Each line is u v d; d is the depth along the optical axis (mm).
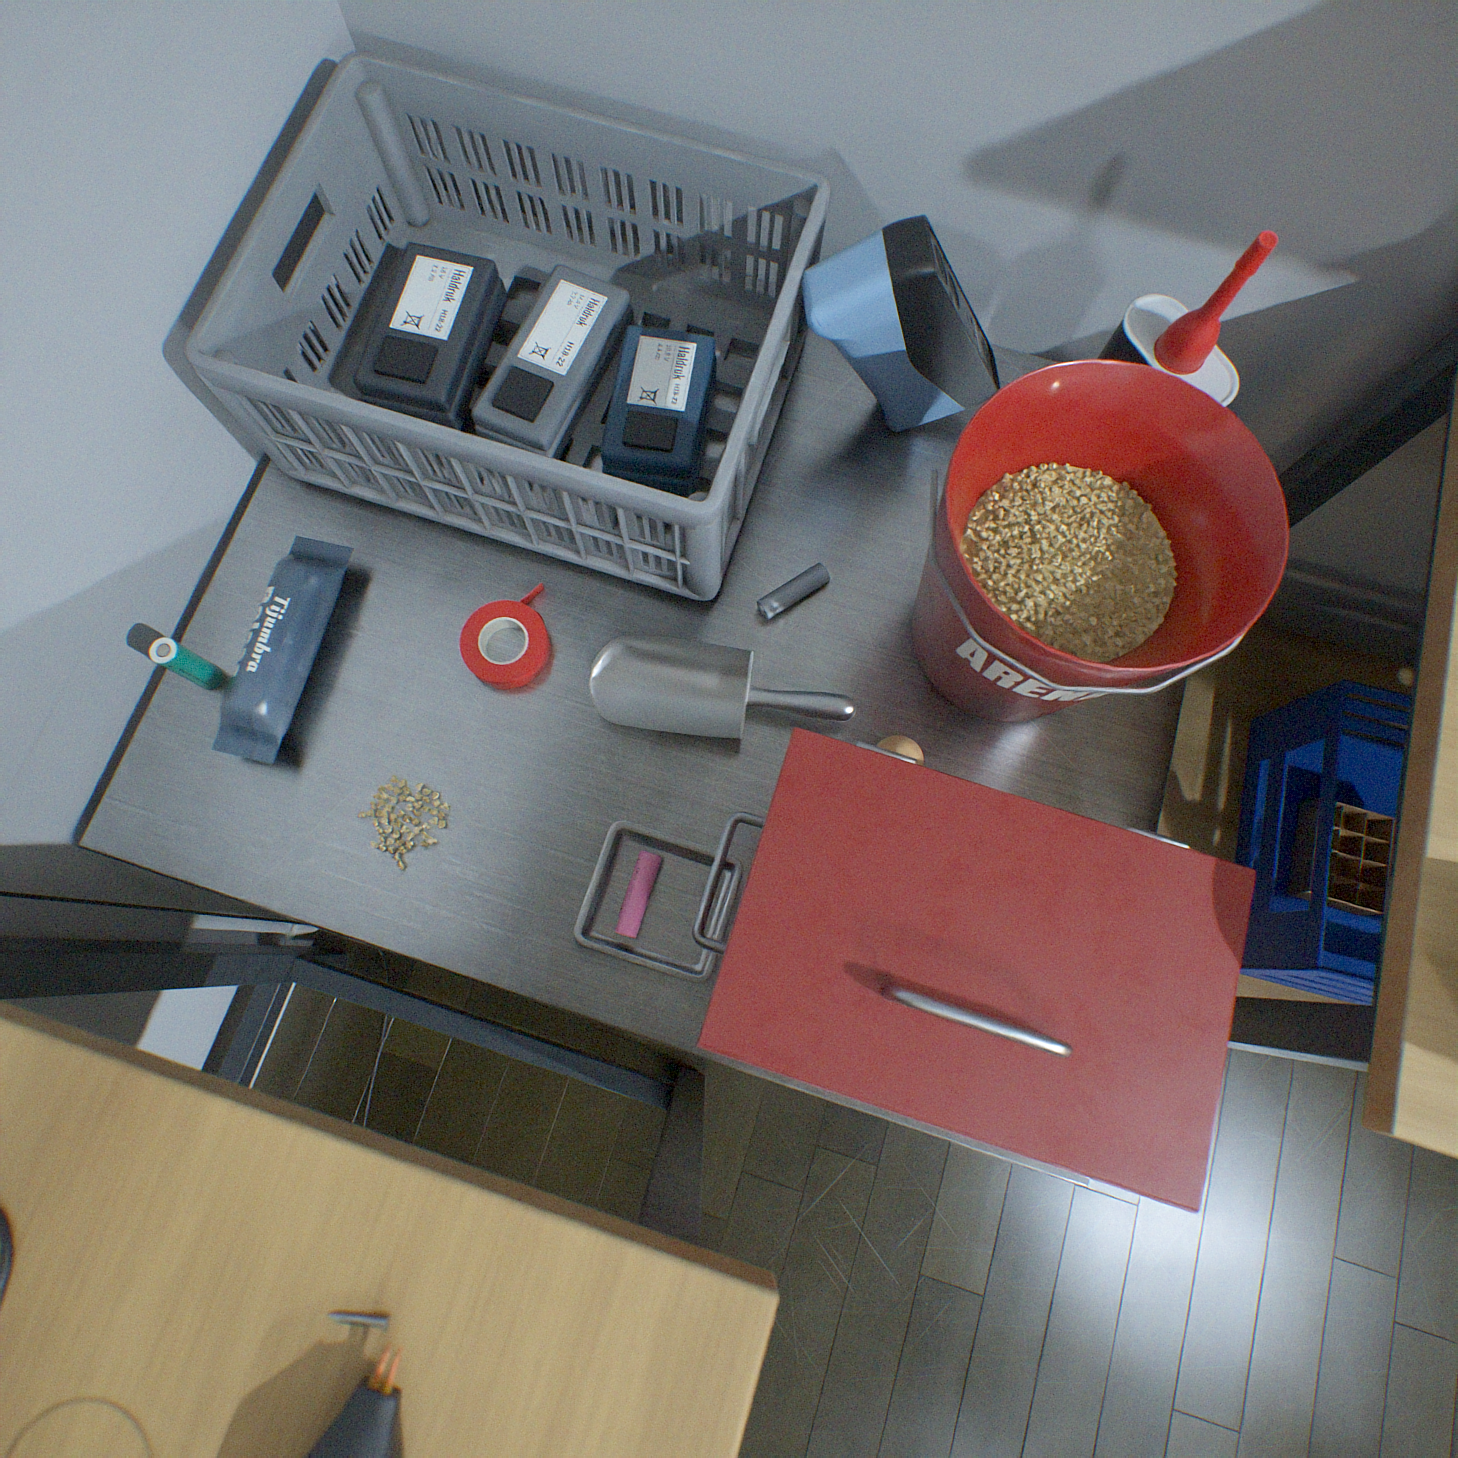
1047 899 574
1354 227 667
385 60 720
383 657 772
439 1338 382
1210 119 627
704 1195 1169
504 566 794
